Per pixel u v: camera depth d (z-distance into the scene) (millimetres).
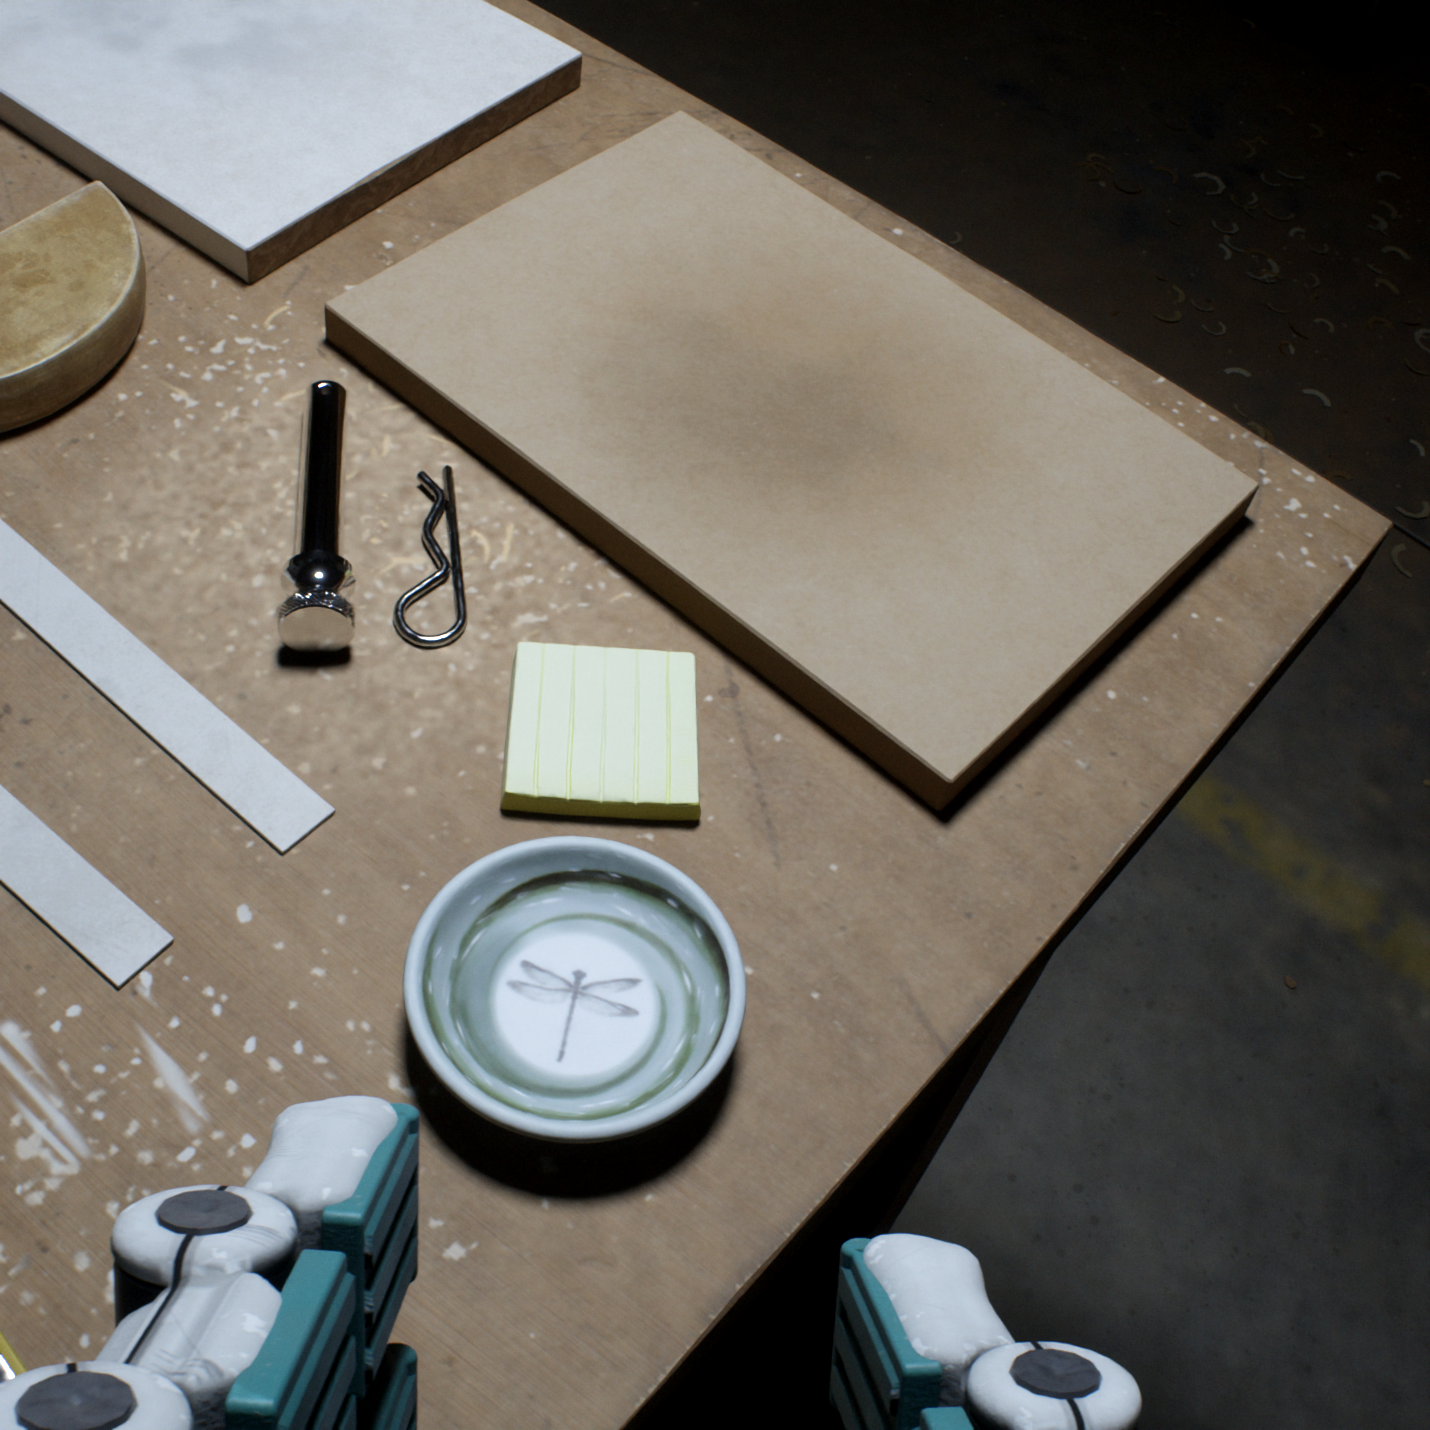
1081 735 601
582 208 708
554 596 608
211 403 644
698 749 577
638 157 733
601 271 686
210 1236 136
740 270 697
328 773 554
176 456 625
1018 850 569
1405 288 2216
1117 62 2447
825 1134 502
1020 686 587
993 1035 968
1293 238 2246
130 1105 481
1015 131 2306
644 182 723
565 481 616
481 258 682
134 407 638
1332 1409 1335
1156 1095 1484
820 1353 1318
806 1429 1282
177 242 695
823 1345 1323
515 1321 459
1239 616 643
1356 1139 1480
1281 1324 1373
